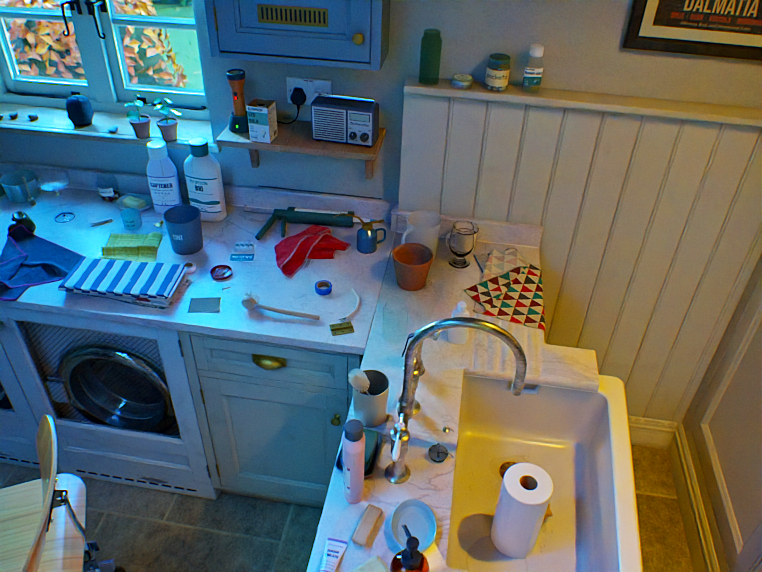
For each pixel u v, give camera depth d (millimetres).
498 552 1565
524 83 1868
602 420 1692
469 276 2035
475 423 1846
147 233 2175
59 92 2416
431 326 1290
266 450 2173
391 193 2232
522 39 1854
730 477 2129
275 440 2132
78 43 2284
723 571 2061
